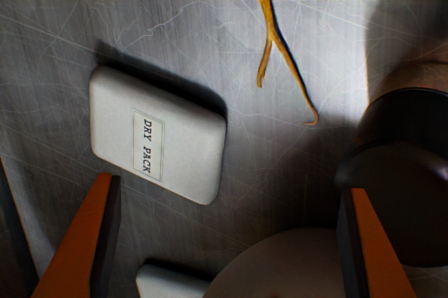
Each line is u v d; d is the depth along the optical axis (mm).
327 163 385
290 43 352
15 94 462
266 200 419
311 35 345
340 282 357
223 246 459
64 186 494
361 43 336
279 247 377
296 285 354
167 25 378
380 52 334
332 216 404
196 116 389
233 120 396
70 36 413
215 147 393
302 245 376
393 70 337
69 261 154
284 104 375
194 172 406
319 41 345
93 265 156
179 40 381
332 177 389
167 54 390
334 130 370
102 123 416
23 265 584
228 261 465
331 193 395
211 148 392
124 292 536
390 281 155
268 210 423
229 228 447
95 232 162
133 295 533
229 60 374
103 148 428
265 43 359
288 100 372
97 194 172
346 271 169
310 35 345
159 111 393
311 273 358
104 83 400
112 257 171
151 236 484
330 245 379
